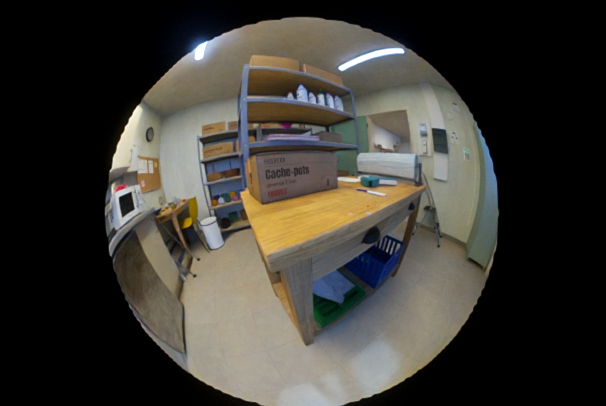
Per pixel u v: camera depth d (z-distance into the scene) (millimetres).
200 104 1302
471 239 603
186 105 1098
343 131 2437
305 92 731
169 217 1076
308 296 301
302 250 198
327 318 533
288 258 190
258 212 331
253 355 432
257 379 242
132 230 319
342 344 508
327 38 376
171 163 1420
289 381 261
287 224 253
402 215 517
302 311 317
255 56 408
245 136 608
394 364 208
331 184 521
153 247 571
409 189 498
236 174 1943
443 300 451
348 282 740
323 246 220
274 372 324
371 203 334
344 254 329
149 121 524
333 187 532
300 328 363
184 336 355
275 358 433
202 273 1126
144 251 426
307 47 590
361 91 1640
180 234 1197
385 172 768
